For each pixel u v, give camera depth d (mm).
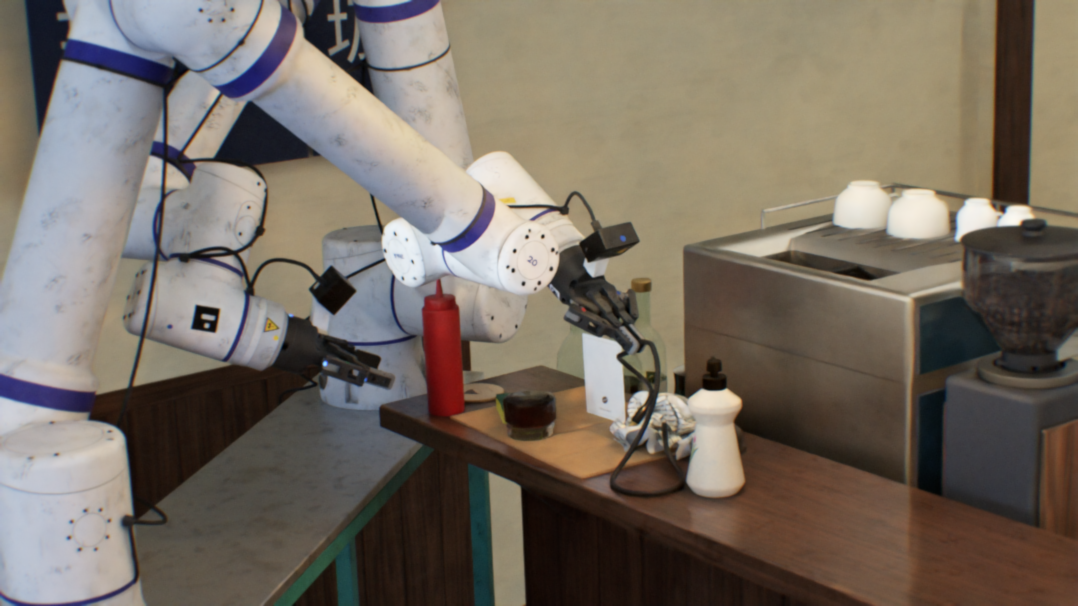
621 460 2489
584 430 2664
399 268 2596
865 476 2447
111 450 2111
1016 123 5135
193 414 3845
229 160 2586
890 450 2475
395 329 3124
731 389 2707
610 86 4356
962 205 5184
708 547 2264
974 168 5186
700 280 2717
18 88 3502
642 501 2388
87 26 2233
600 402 2715
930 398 2454
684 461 2531
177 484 3852
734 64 4578
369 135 2295
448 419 2750
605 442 2609
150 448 3799
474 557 3404
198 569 2487
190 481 2828
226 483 2813
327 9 3808
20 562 2100
